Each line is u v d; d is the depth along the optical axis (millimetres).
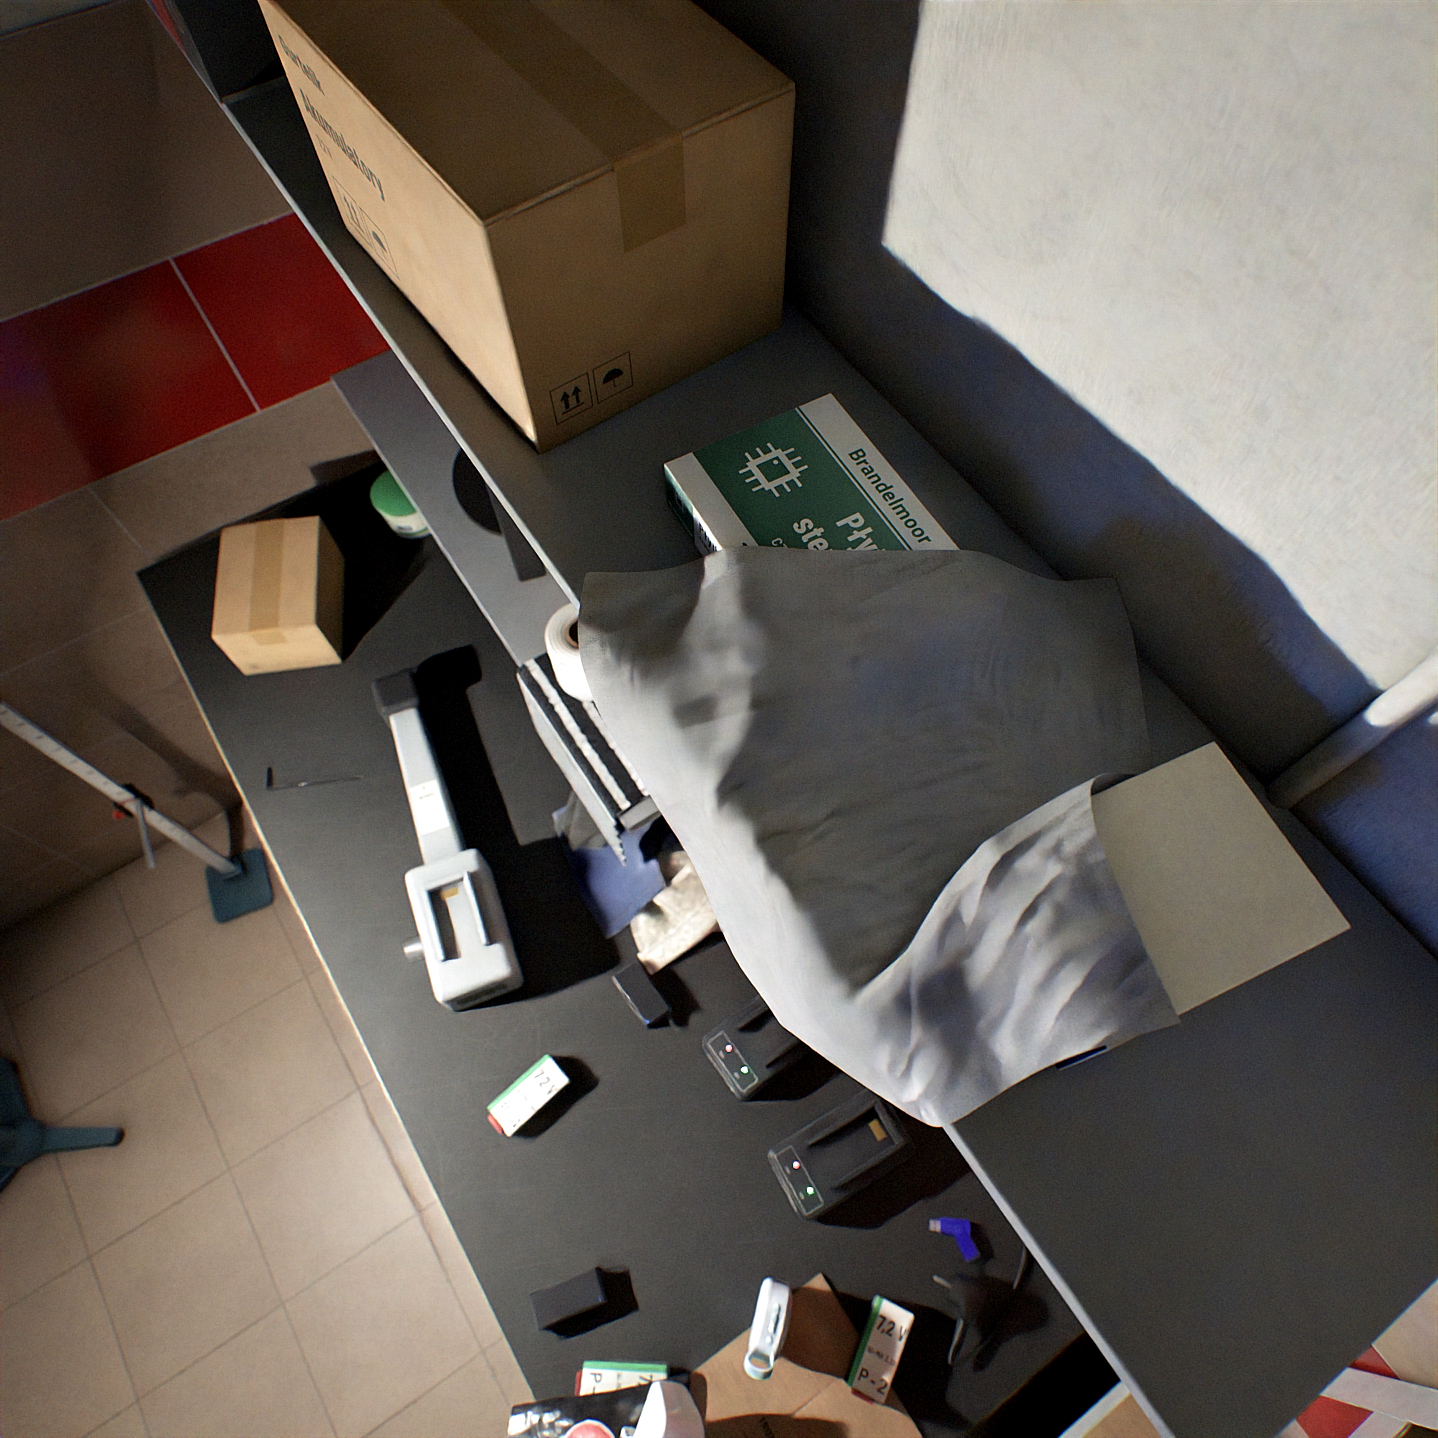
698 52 594
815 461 634
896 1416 1164
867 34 554
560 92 575
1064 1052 452
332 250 779
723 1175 1284
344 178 704
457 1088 1330
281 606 1531
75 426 1503
